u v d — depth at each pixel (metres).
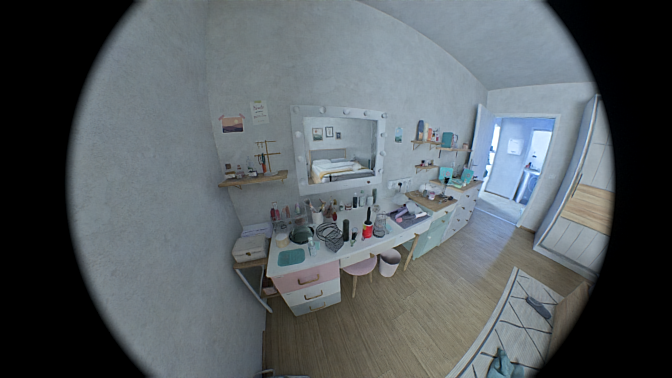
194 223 0.410
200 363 0.173
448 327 0.608
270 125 0.733
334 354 0.561
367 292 1.002
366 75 0.830
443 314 0.707
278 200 0.910
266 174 0.704
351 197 1.142
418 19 0.679
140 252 0.168
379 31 0.728
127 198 0.161
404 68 0.908
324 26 0.611
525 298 0.539
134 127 0.177
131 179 0.176
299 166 0.846
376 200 1.224
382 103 0.952
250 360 0.382
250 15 0.444
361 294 0.988
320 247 0.681
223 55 0.486
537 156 2.370
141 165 0.207
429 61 0.966
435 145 1.362
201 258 0.398
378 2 0.584
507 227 1.465
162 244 0.243
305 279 0.602
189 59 0.342
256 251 0.618
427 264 1.205
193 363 0.154
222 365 0.236
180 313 0.212
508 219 1.643
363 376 0.433
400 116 1.054
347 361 0.520
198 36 0.349
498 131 2.340
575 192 0.540
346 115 0.844
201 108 0.490
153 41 0.159
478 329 0.518
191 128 0.430
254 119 0.685
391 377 0.409
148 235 0.204
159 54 0.198
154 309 0.146
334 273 0.668
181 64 0.306
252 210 0.858
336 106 0.840
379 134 0.987
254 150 0.745
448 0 0.441
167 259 0.245
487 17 0.440
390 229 0.805
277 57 0.603
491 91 1.517
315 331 0.703
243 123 0.667
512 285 0.696
